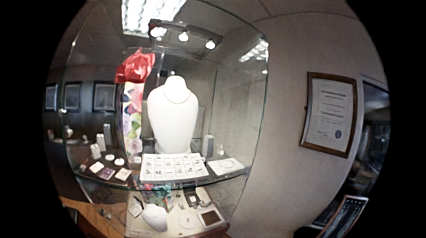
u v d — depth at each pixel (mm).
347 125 195
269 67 548
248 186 640
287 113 480
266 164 560
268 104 570
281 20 397
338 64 199
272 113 551
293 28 355
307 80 372
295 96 440
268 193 513
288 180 433
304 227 209
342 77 190
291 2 208
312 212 234
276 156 517
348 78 158
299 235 169
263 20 506
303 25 290
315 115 350
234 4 409
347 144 185
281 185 459
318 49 276
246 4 386
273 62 522
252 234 500
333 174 223
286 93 481
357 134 136
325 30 180
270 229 404
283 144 491
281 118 508
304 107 402
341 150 212
